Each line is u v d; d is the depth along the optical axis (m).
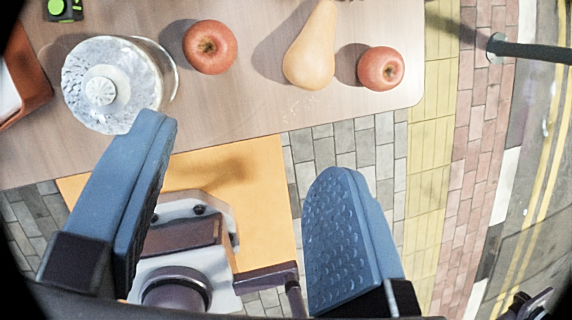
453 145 1.447
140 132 0.068
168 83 0.285
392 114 1.291
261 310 1.558
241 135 0.386
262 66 0.359
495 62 1.308
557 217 2.018
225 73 0.352
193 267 0.453
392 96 0.418
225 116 0.371
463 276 1.927
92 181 0.054
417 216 1.570
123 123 0.256
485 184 1.619
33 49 0.285
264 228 0.668
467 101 1.367
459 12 1.187
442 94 1.314
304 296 1.590
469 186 1.588
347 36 0.370
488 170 1.585
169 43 0.324
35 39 0.281
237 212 0.635
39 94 0.275
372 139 1.313
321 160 1.292
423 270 1.767
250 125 0.383
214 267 0.463
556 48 0.965
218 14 0.326
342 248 0.088
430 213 1.588
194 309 0.402
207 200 0.573
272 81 0.369
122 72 0.237
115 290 0.063
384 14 0.371
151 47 0.274
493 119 1.455
